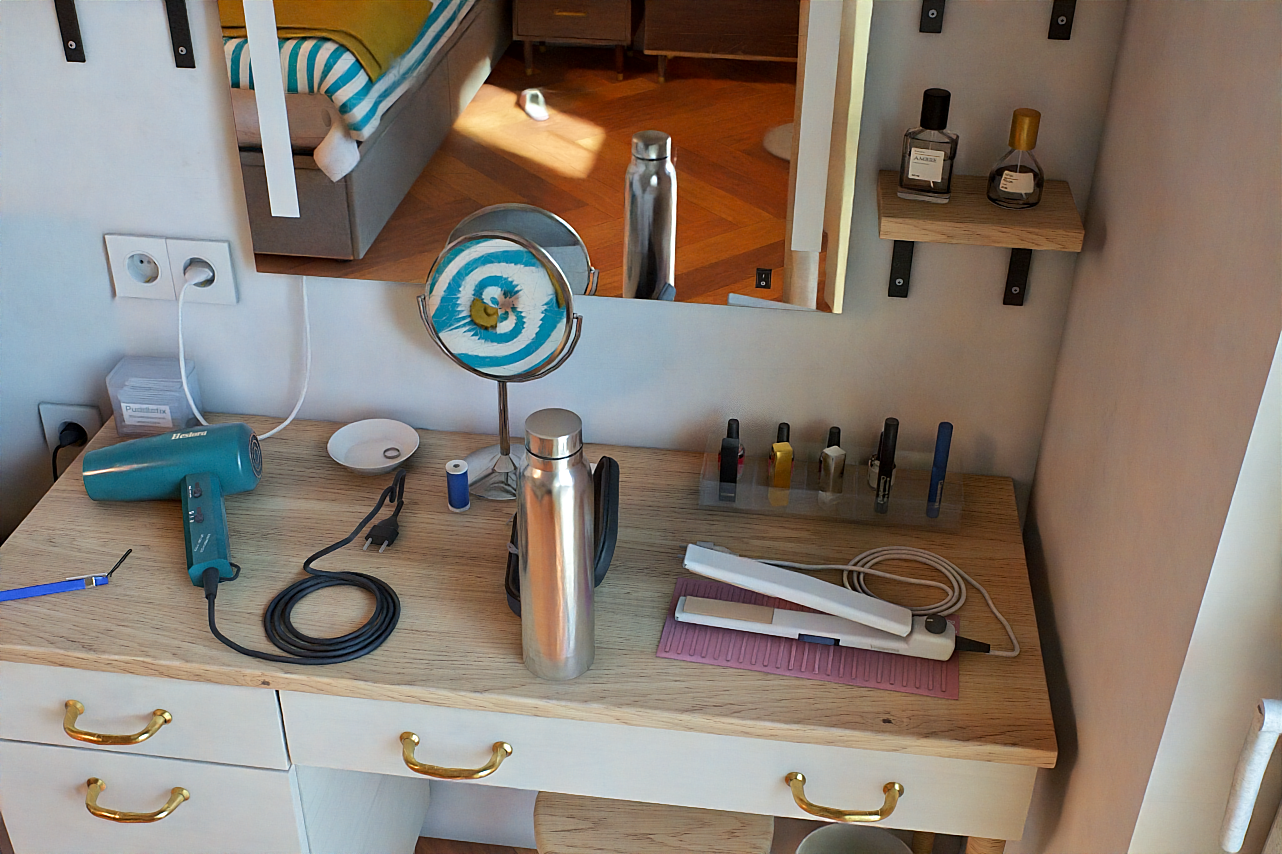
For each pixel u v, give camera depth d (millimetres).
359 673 1379
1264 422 910
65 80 1574
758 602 1477
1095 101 1440
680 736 1369
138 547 1546
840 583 1510
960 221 1391
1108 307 1361
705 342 1649
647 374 1682
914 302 1587
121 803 1531
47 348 1774
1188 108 1129
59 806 1547
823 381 1656
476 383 1720
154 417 1711
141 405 1704
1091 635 1321
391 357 1715
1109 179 1401
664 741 1376
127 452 1583
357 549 1548
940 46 1430
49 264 1706
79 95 1581
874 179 1515
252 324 1715
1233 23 1025
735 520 1605
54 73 1571
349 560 1532
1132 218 1291
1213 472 989
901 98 1464
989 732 1323
